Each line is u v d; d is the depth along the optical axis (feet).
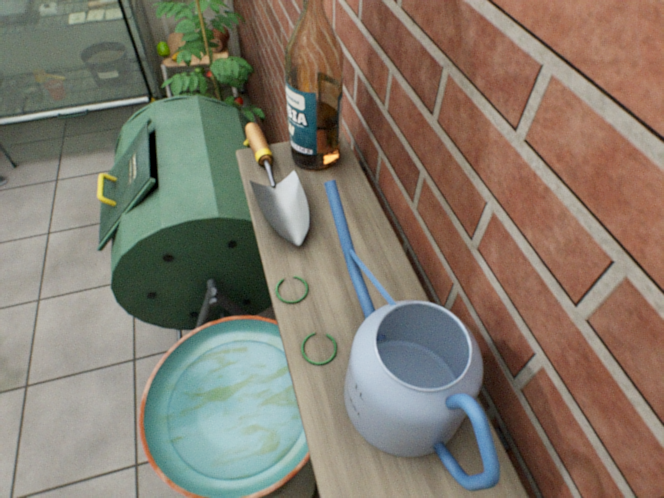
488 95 1.253
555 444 1.295
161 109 4.276
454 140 1.493
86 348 5.696
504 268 1.364
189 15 5.113
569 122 0.983
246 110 5.939
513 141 1.189
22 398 5.262
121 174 4.013
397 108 1.901
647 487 0.981
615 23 0.818
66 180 7.738
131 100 7.556
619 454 1.046
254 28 6.078
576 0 0.891
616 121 0.864
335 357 1.682
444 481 1.411
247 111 5.922
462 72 1.356
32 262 6.574
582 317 1.075
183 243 3.480
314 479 4.626
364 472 1.425
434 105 1.575
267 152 2.303
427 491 1.392
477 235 1.480
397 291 1.878
